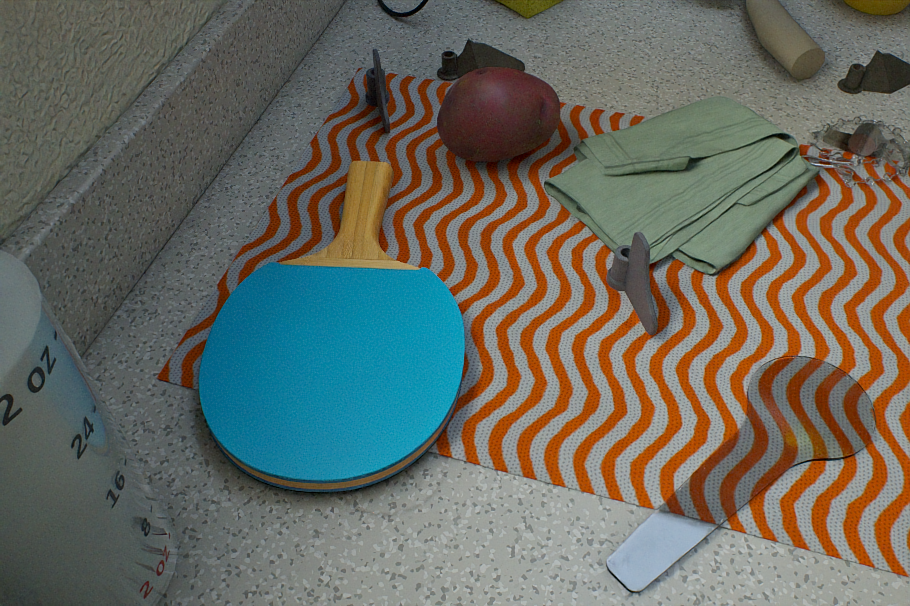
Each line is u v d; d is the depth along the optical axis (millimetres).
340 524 431
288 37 675
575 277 543
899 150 621
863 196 595
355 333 490
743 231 559
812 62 679
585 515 434
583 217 576
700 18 755
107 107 505
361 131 646
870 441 462
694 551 421
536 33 739
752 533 426
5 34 416
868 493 441
